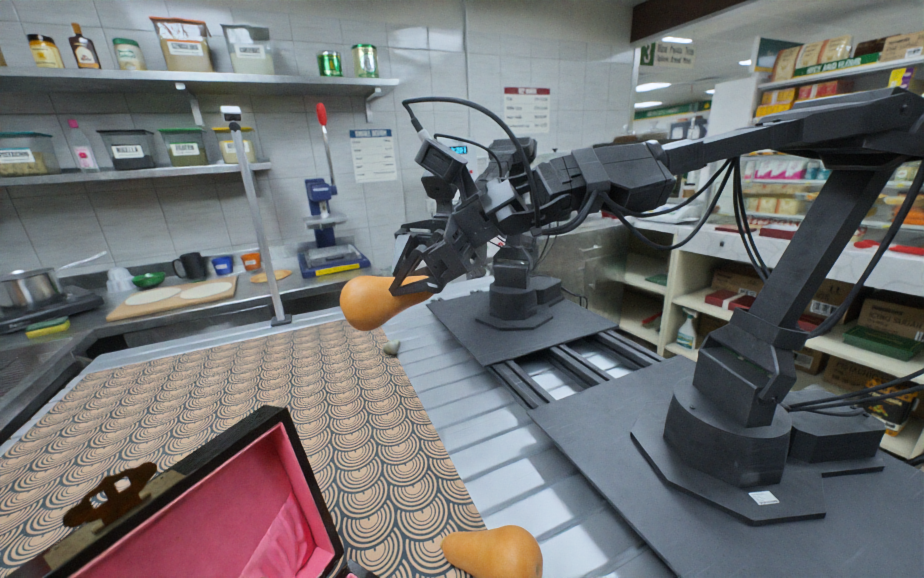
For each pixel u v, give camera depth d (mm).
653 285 2316
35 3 1376
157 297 1411
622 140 2662
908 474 438
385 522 469
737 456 418
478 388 731
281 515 330
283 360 888
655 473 463
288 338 1003
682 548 375
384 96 2020
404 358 862
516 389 674
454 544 406
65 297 1387
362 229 2168
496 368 742
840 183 382
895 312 1563
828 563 353
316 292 1507
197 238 1810
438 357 856
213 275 1761
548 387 719
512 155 774
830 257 382
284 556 327
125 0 1479
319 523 343
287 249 1993
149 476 237
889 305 1575
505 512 473
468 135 2307
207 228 1818
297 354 913
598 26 2525
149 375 861
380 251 2256
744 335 434
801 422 460
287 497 343
